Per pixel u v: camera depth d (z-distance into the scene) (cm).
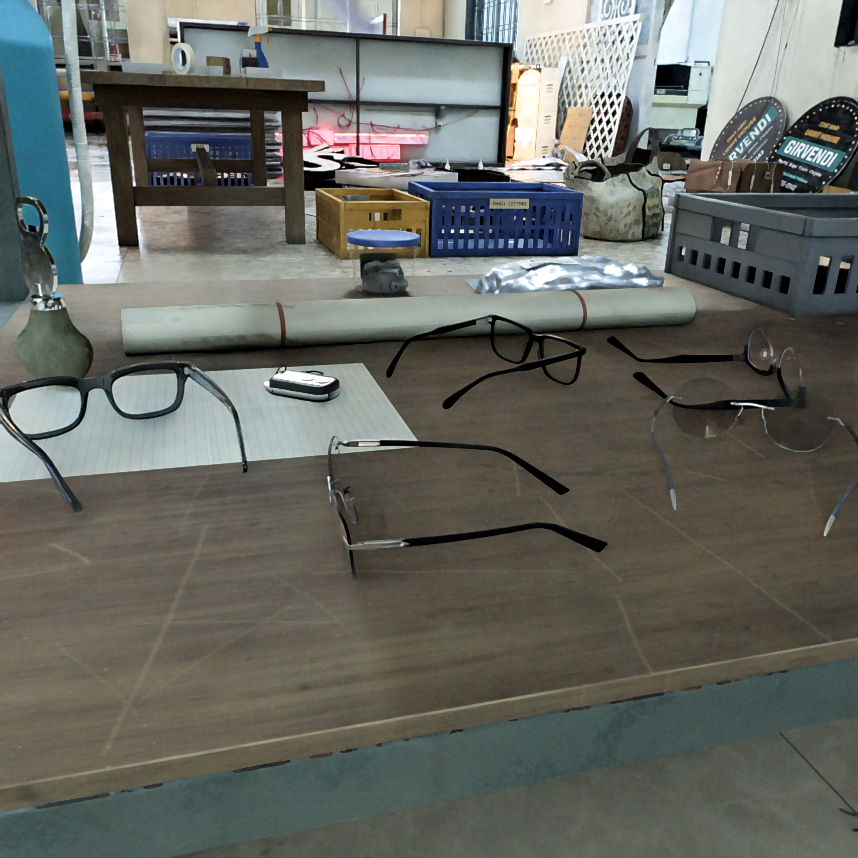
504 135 640.9
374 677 35.4
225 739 31.7
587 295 90.6
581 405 68.9
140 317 76.2
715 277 116.1
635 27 604.1
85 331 85.4
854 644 39.3
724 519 50.3
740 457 59.5
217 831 32.7
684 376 77.4
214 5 977.9
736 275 117.1
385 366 77.4
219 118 472.5
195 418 63.2
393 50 596.8
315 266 235.7
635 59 628.8
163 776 31.0
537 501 51.8
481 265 245.6
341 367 76.6
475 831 53.8
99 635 37.6
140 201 255.1
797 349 87.8
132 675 35.0
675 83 938.1
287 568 43.5
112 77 220.4
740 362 82.4
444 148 637.2
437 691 34.7
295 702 33.8
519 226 259.3
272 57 568.7
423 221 250.7
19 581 41.5
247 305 80.3
